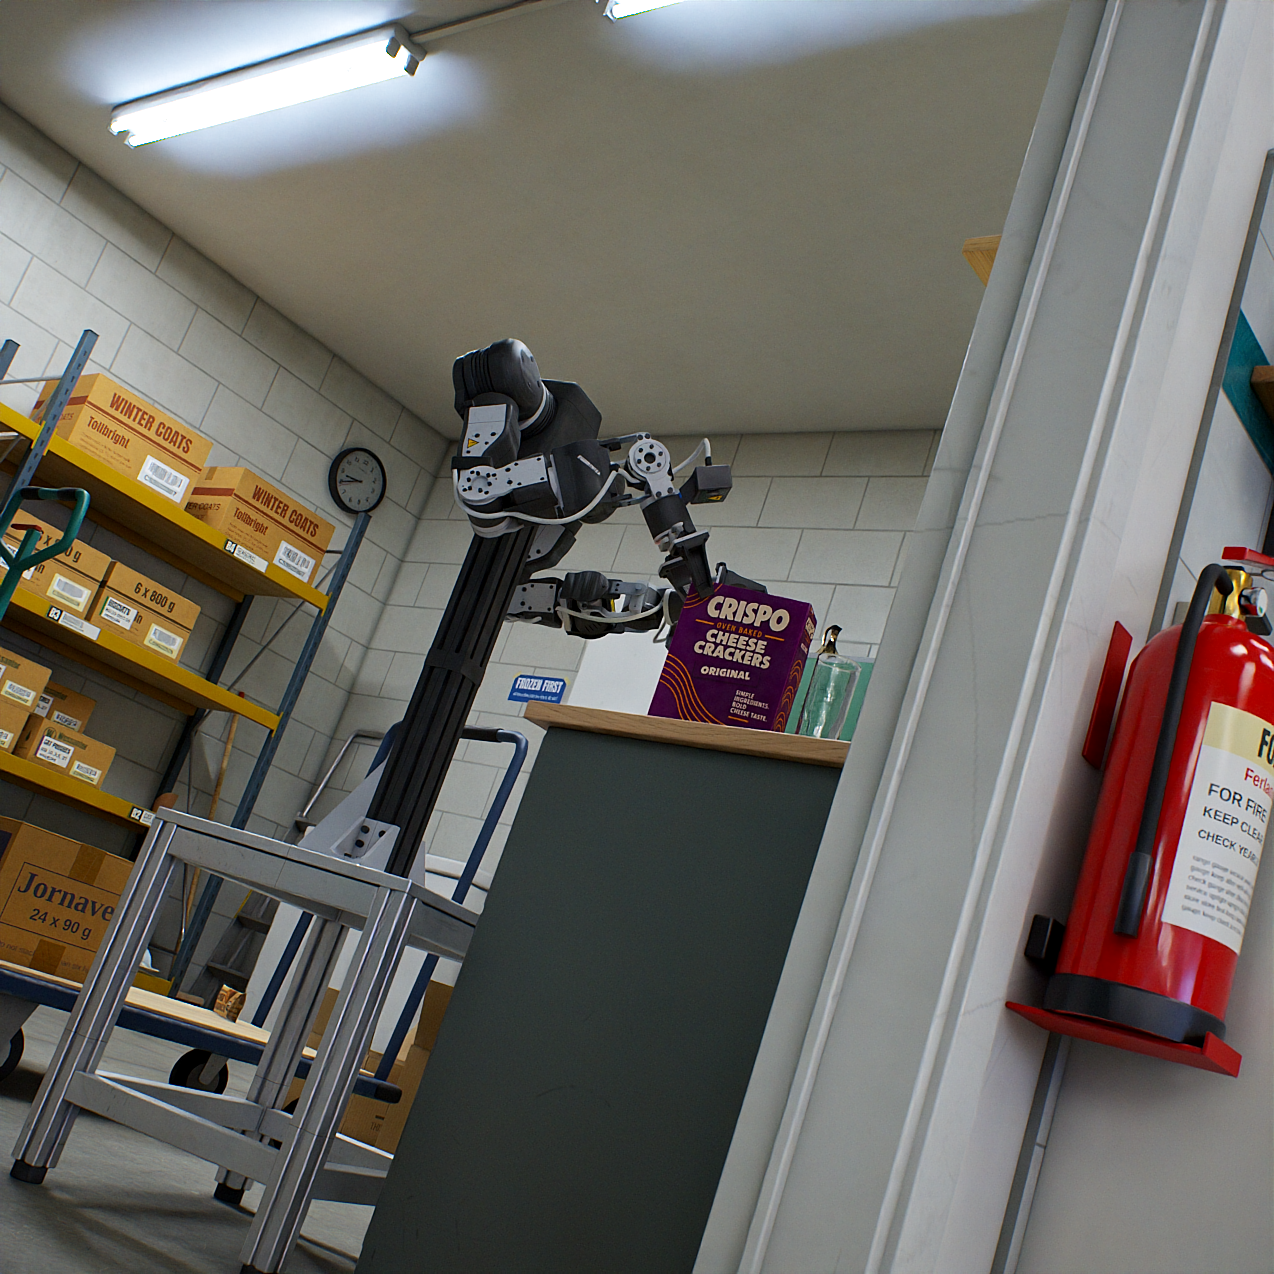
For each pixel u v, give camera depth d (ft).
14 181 18.402
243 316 20.984
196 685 18.480
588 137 14.994
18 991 7.927
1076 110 5.070
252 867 6.136
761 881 5.344
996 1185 4.456
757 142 14.192
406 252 18.510
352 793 6.861
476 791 20.415
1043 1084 4.604
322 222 18.478
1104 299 4.737
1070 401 4.652
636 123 14.521
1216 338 5.295
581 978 5.630
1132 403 4.669
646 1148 5.166
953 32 12.031
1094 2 5.293
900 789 4.432
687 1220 4.963
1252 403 5.500
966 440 4.823
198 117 16.766
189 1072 10.297
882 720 4.568
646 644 17.391
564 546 7.737
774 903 5.275
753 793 5.523
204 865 6.279
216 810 21.221
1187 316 5.083
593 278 17.626
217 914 21.356
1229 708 4.343
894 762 4.427
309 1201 5.609
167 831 6.352
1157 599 5.053
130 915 6.256
